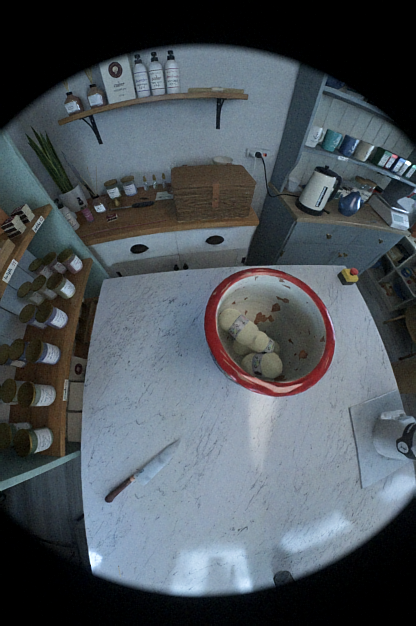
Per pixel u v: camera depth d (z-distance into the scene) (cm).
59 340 52.8
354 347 54.4
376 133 51.3
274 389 25.7
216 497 36.7
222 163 68.2
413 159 54.3
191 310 62.0
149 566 26.3
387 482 32.4
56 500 78.2
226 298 39.2
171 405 48.3
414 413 96.5
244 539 30.6
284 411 46.7
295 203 76.9
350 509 30.9
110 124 53.2
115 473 39.2
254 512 34.2
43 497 77.6
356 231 80.7
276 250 101.7
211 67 37.2
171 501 36.2
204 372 52.5
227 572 25.6
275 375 37.9
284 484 37.3
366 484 33.2
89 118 47.8
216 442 43.6
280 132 63.3
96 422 45.5
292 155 62.7
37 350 41.2
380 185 81.6
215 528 32.5
